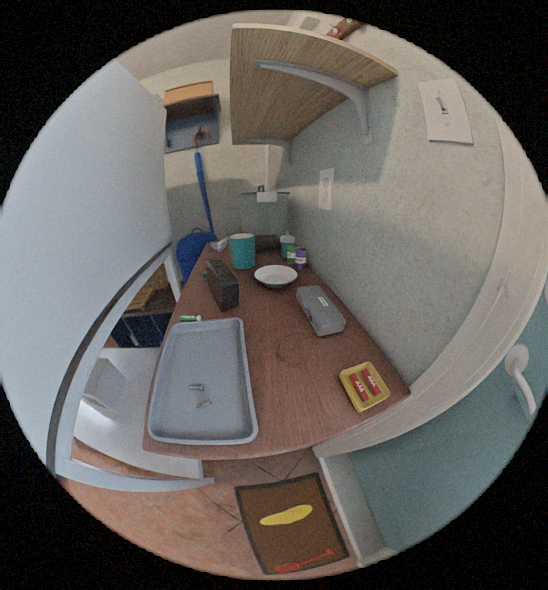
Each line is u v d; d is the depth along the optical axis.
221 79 0.416
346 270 0.364
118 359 0.792
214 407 0.167
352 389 0.187
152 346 1.143
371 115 0.141
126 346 1.089
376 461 0.371
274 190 0.907
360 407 0.163
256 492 0.417
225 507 0.312
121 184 0.246
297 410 0.170
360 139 0.199
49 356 0.064
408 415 0.164
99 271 0.220
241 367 0.220
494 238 0.055
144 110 0.176
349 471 0.484
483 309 0.074
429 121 0.059
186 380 0.194
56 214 0.074
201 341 0.258
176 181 0.853
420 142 0.097
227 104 0.591
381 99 0.098
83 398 0.379
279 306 0.346
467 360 0.090
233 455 0.120
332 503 0.329
